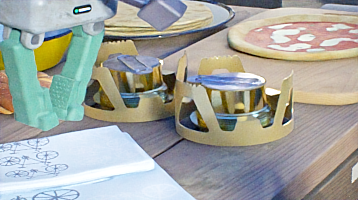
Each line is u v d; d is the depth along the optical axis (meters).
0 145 0.840
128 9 1.303
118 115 0.929
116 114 0.929
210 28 1.214
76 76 0.736
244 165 0.817
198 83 0.934
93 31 0.723
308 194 0.877
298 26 1.187
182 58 0.936
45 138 0.851
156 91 0.951
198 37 1.234
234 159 0.831
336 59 1.065
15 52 0.671
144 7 0.658
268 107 0.892
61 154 0.821
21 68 0.681
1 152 0.827
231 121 0.869
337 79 0.994
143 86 0.942
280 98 0.854
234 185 0.777
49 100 0.716
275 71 1.029
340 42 1.107
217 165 0.820
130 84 0.938
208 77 0.899
